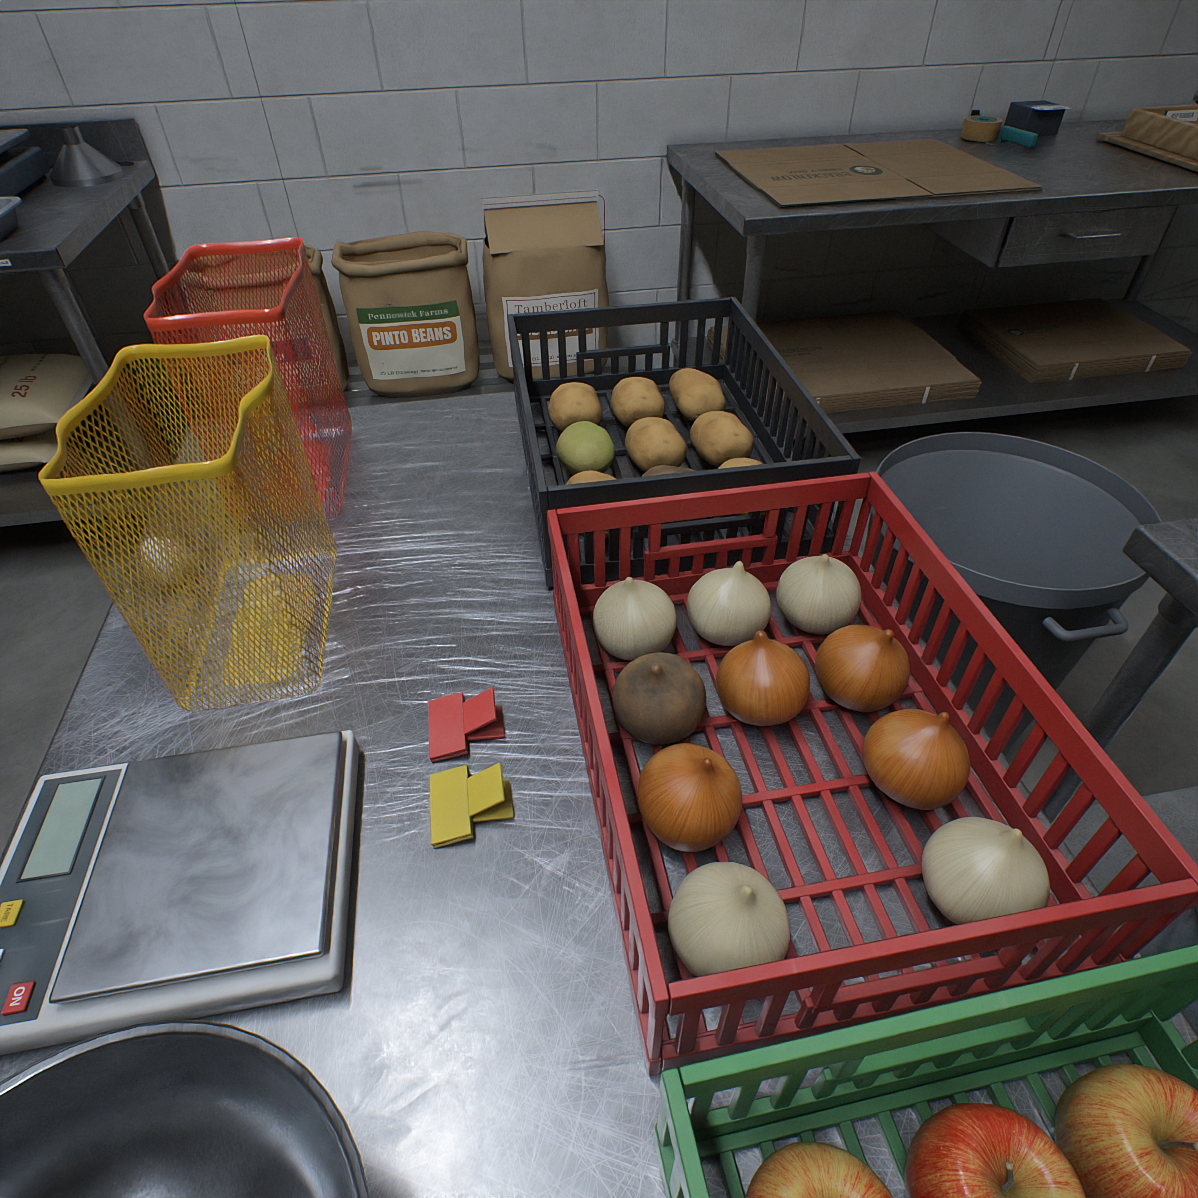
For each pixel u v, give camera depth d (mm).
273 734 619
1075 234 1931
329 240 2328
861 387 2267
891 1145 402
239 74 2019
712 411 903
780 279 2671
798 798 559
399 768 593
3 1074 439
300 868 489
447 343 2178
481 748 606
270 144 2136
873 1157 405
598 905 510
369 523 831
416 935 496
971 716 623
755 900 433
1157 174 1986
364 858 537
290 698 647
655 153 2329
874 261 2689
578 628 536
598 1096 428
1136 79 2436
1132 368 2433
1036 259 1972
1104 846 455
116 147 2050
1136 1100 360
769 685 569
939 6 2203
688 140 2322
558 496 668
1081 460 1480
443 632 704
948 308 2866
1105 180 1949
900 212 1806
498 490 875
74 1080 368
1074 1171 346
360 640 698
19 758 1686
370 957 486
